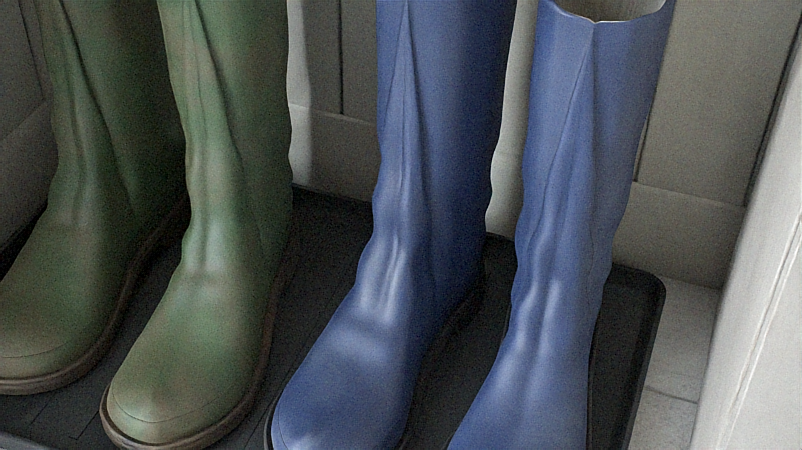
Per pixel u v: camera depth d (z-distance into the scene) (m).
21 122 1.011
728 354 0.696
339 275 0.998
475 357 0.928
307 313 0.963
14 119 1.000
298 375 0.851
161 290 0.980
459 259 0.885
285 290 0.982
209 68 0.782
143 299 0.971
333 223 1.054
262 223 0.899
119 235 0.943
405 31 0.714
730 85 0.872
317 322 0.955
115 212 0.933
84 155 0.896
